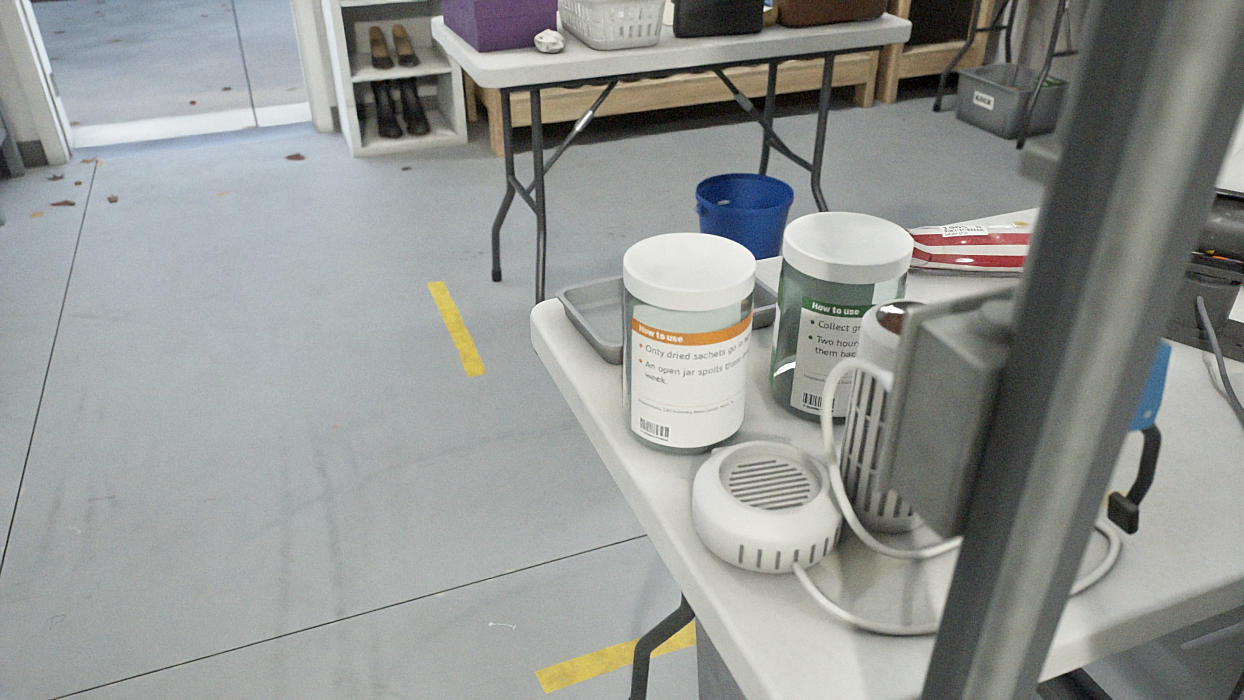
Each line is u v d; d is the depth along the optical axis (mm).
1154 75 272
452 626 1611
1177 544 727
